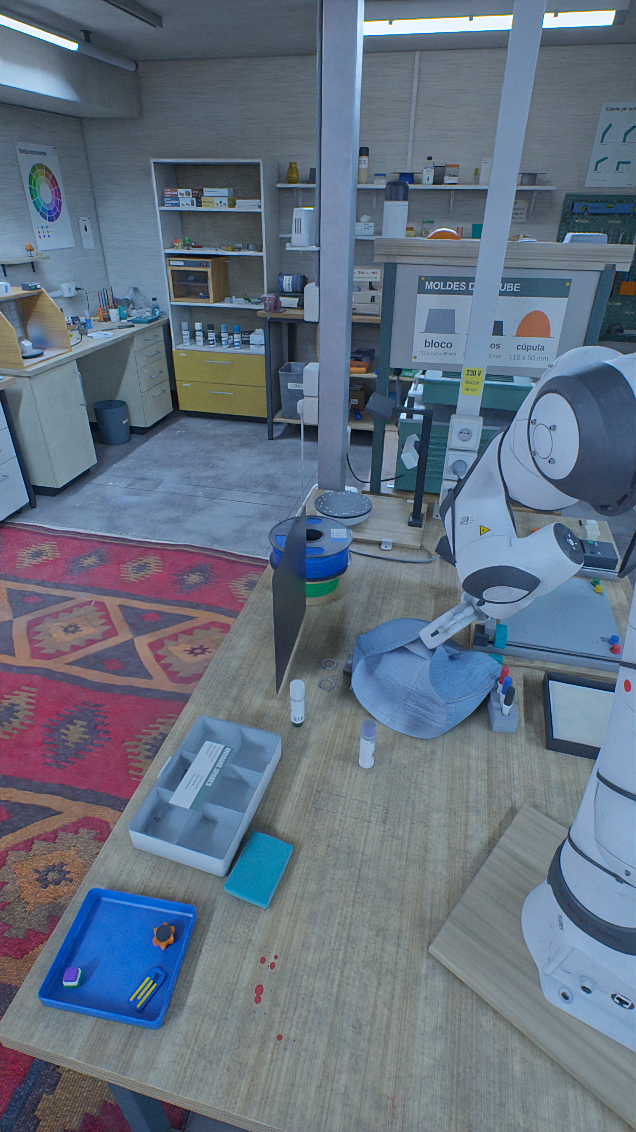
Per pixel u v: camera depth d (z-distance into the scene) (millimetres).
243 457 4049
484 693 1037
